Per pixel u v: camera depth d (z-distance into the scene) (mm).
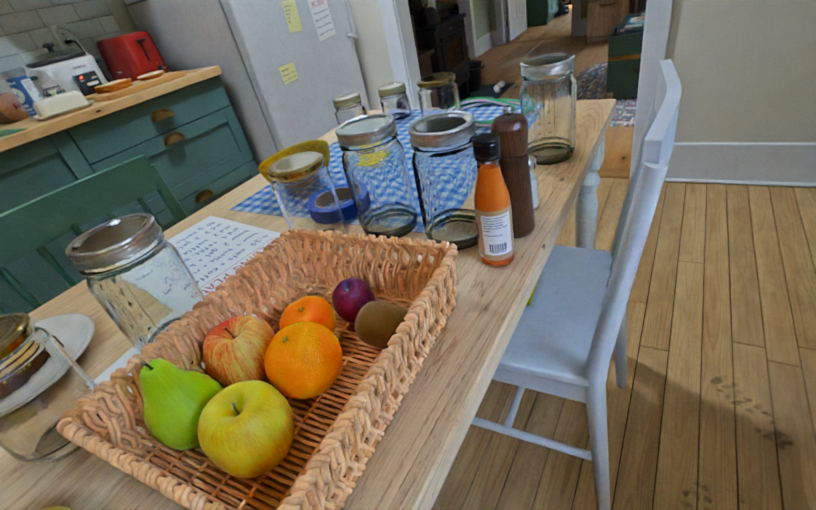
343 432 312
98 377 536
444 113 579
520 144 537
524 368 790
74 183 833
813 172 1809
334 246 559
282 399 381
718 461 1015
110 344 589
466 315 499
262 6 1882
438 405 405
